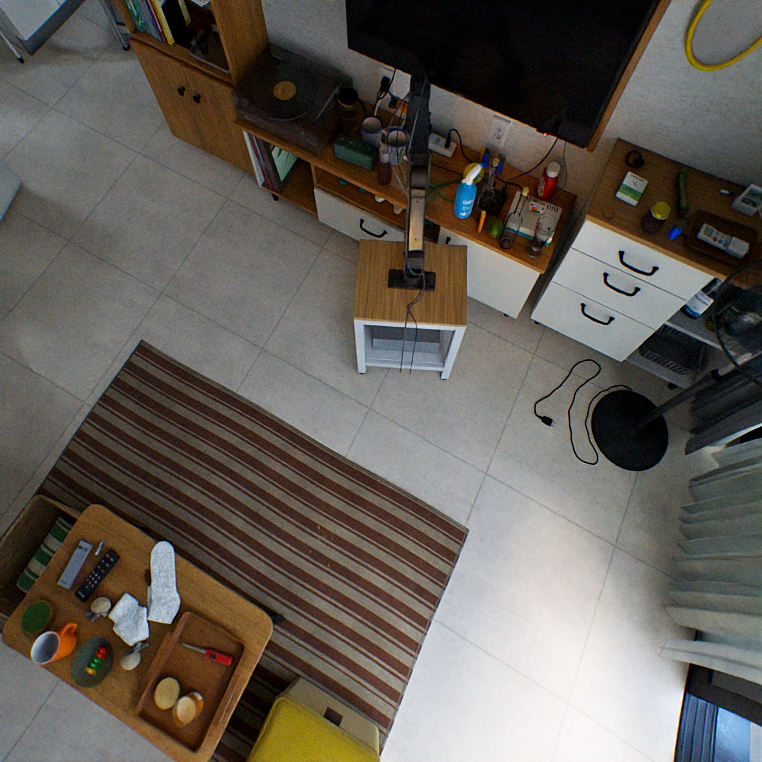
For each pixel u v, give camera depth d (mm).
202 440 2291
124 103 2962
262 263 2611
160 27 2228
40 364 2418
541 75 1605
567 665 2005
